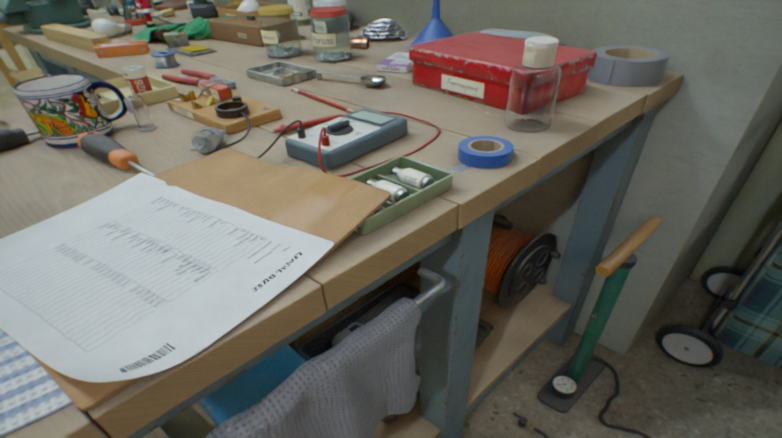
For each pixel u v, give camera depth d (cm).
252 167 54.6
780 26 70.7
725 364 125.4
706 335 117.0
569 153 62.4
